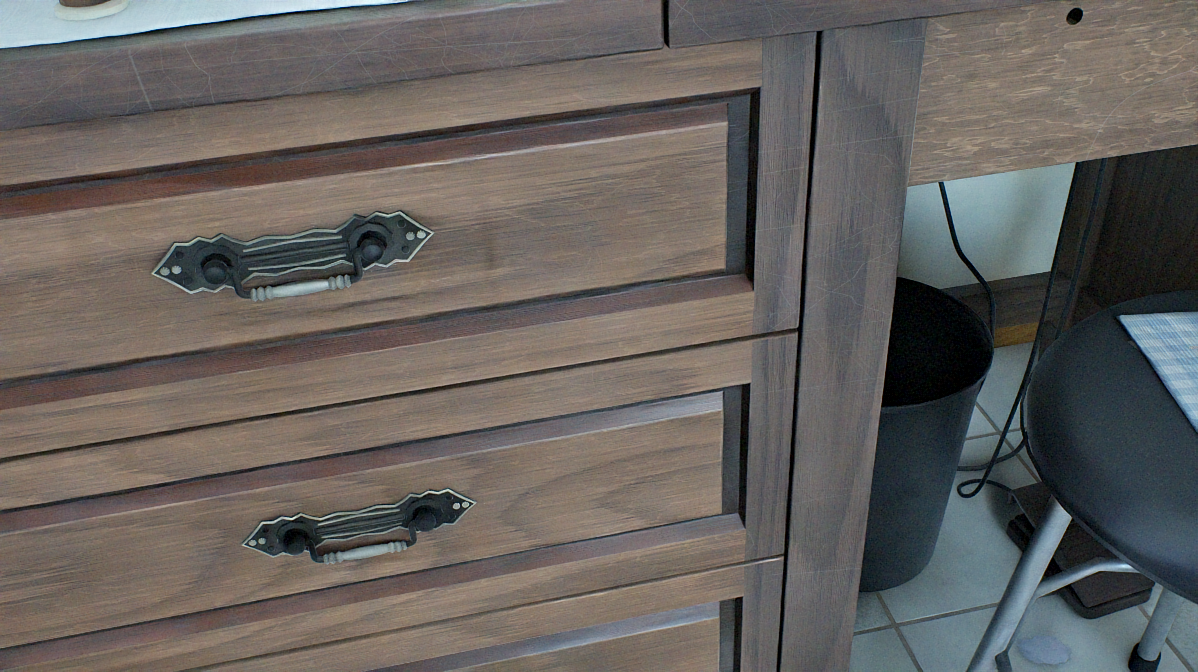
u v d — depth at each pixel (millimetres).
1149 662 1050
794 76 553
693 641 782
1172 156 1093
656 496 695
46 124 469
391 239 554
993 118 605
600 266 592
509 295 590
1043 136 618
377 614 702
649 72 536
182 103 476
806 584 769
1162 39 599
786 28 514
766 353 649
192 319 559
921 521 1113
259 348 586
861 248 618
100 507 617
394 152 538
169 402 583
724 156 570
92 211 517
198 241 535
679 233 591
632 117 556
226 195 526
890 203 605
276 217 538
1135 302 796
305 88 483
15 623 646
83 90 464
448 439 646
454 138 543
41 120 467
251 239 542
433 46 484
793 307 634
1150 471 649
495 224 565
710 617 773
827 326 644
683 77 541
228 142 512
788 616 784
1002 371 1472
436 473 648
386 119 521
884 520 1093
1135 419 687
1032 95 602
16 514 612
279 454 617
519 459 655
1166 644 1095
